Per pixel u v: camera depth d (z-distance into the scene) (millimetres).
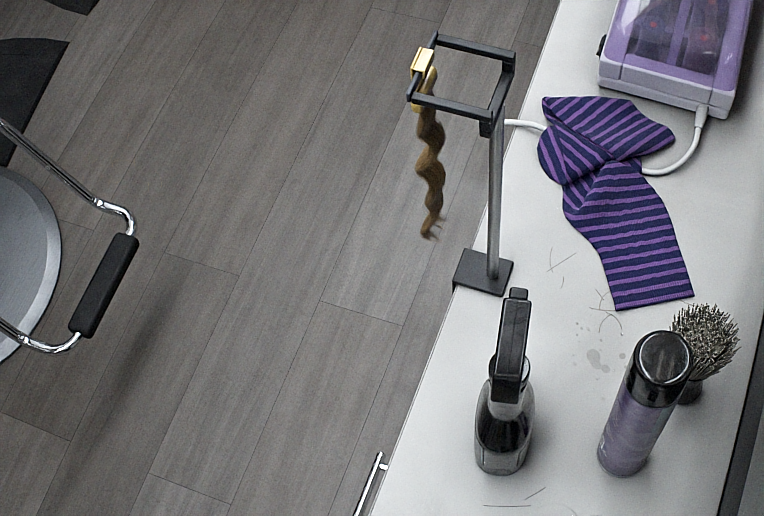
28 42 2493
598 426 1017
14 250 2164
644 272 1089
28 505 1918
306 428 1951
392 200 2175
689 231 1112
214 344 2052
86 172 2283
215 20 2466
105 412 2000
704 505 966
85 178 2275
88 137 2330
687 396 1004
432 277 2081
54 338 2089
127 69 2418
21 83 2422
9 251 2162
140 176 2263
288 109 2313
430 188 972
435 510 991
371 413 1954
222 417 1976
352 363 2007
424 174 960
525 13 2392
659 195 1137
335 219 2165
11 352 2073
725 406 1013
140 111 2351
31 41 2494
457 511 989
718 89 1132
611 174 1129
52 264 2158
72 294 2135
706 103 1158
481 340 1073
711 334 921
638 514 970
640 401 811
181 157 2277
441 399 1046
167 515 1890
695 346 921
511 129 2235
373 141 2251
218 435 1959
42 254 2164
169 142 2300
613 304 1079
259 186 2221
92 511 1904
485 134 818
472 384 1051
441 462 1014
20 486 1938
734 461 966
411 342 2017
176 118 2331
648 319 1067
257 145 2273
